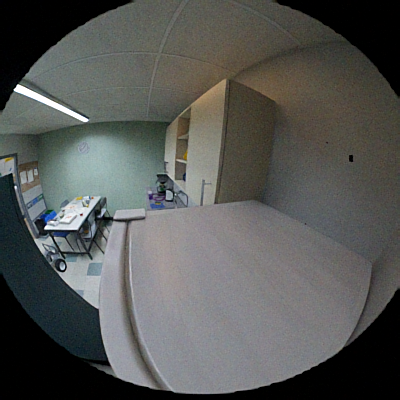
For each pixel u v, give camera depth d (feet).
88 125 6.072
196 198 2.482
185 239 0.978
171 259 0.752
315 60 0.619
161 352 0.164
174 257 0.773
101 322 0.220
